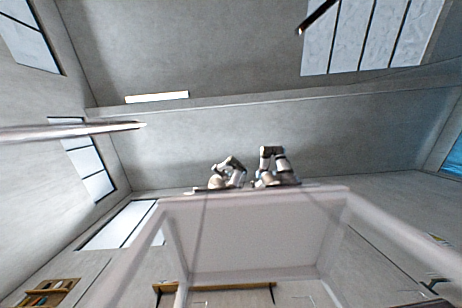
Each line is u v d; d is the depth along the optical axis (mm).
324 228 548
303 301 1682
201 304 1737
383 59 3586
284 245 584
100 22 3106
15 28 2397
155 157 4382
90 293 1957
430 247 270
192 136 4132
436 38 3293
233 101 3357
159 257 2392
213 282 612
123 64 3417
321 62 3599
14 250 2115
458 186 3578
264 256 611
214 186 628
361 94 3731
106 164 3919
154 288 1855
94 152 3658
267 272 626
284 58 3401
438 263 256
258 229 546
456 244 2178
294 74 3535
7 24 2308
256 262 627
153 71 3480
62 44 3039
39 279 2205
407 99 3791
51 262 2476
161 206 472
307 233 558
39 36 2718
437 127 4098
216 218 522
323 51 3508
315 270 619
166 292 1891
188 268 639
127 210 3942
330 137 4185
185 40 3246
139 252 314
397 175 4376
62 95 2951
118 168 4322
